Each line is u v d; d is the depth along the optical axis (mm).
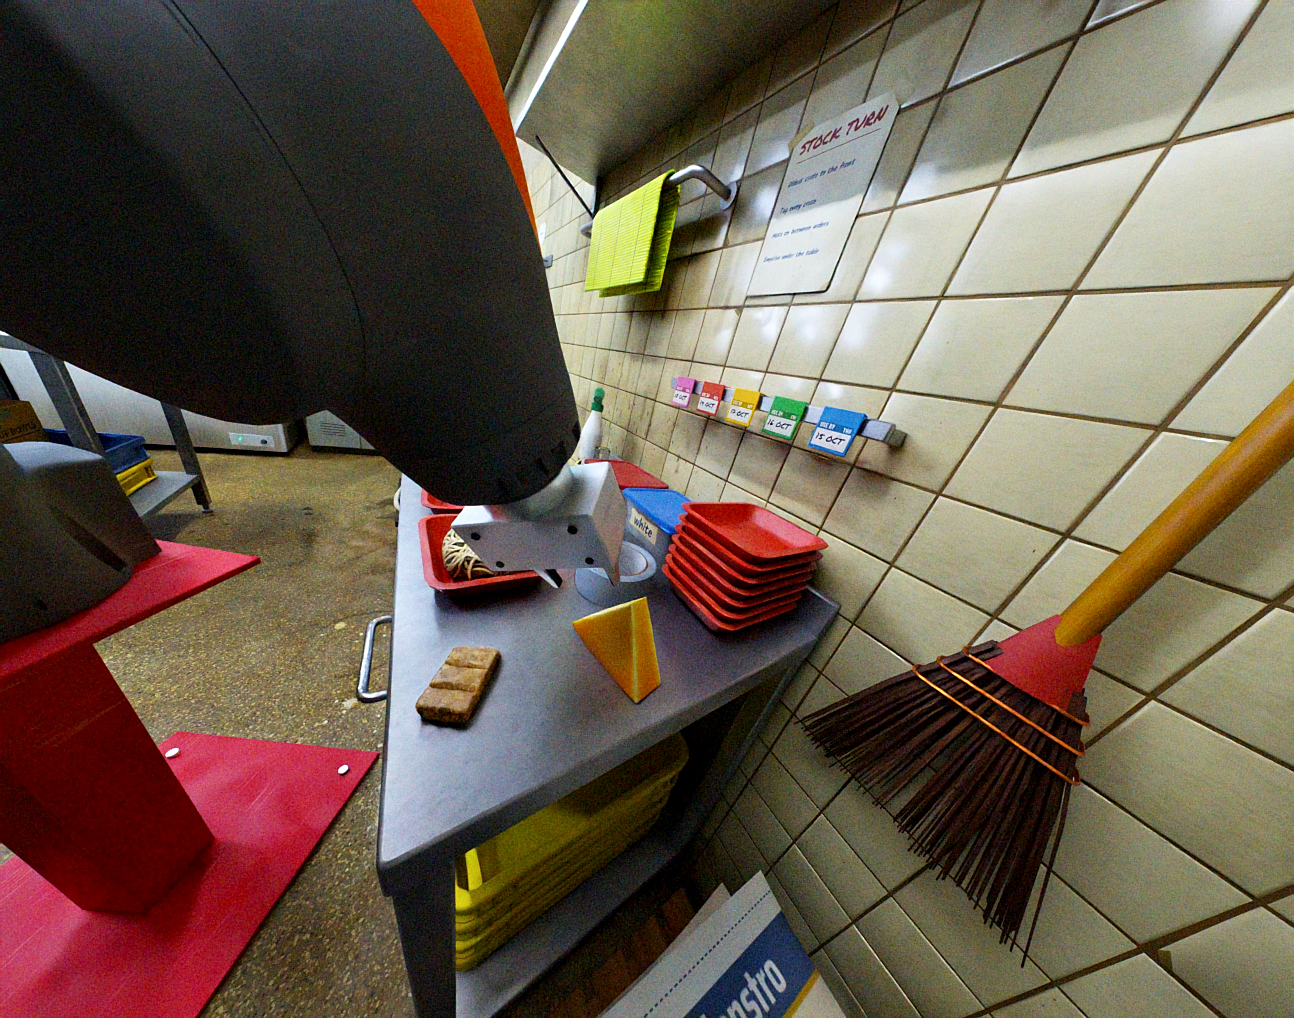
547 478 167
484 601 365
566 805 550
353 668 1035
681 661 356
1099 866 285
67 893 520
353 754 827
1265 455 201
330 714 904
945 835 335
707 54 533
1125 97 260
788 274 494
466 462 137
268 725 848
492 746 236
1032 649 281
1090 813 288
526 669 300
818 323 464
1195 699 246
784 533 477
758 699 507
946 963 376
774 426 459
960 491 349
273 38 59
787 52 484
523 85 1533
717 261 611
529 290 123
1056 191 289
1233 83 226
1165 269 249
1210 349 236
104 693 451
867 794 437
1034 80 297
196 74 53
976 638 344
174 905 572
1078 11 276
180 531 1375
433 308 97
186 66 52
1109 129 266
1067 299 288
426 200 83
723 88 583
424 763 217
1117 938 279
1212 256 234
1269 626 224
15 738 385
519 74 1577
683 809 763
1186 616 248
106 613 377
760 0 445
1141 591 240
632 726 275
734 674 358
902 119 377
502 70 1695
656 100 644
